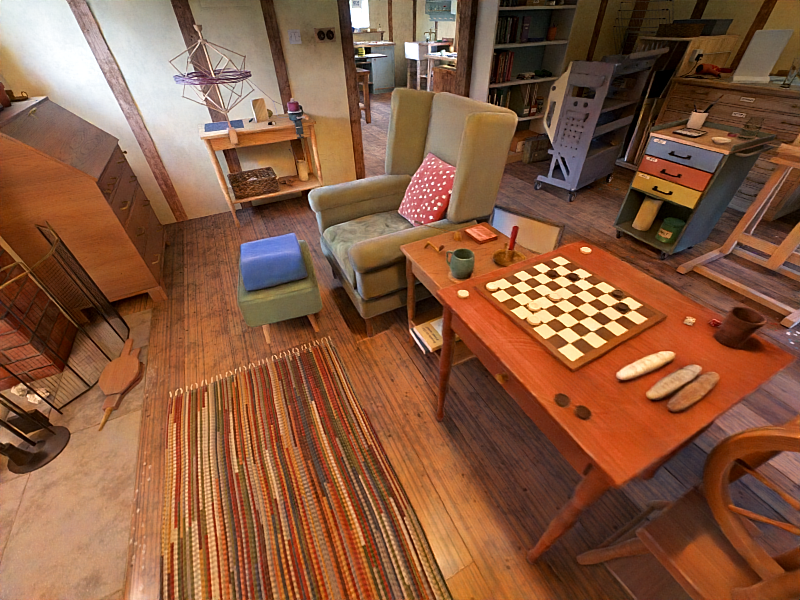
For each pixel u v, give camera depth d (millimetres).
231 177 2832
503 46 3042
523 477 1265
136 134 2474
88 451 1375
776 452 727
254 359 1731
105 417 1465
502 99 3652
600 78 2432
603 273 1060
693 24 2889
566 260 1098
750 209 2083
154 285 2029
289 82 2717
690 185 2000
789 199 2579
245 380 1622
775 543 1094
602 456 628
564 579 1037
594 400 718
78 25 2070
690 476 1255
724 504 762
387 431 1417
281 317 1669
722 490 760
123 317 1992
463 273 1171
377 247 1428
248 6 2359
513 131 1429
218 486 1257
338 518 1168
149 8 2160
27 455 1289
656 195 2193
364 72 4949
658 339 845
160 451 1373
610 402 714
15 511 1211
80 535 1150
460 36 3217
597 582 1030
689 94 2902
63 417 1495
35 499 1241
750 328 769
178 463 1325
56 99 2204
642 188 2243
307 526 1152
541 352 822
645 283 1017
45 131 1648
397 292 1663
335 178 3336
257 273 1561
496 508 1189
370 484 1251
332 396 1542
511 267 1096
